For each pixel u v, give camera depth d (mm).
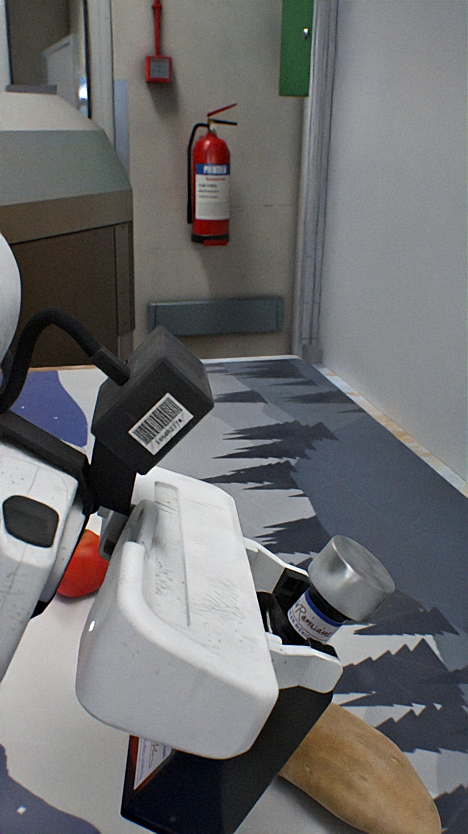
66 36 2818
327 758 478
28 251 1973
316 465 990
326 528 838
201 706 308
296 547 799
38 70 2830
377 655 641
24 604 301
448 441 991
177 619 335
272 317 3370
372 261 1173
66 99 2888
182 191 3108
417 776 474
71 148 2169
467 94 897
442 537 825
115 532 426
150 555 371
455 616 694
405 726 566
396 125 1070
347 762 471
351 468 984
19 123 2044
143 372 335
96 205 2204
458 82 914
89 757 532
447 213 957
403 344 1094
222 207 3008
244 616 356
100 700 313
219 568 390
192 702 307
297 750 491
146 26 2868
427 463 1006
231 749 314
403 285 1082
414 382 1069
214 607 352
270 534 823
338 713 501
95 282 2263
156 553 381
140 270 3169
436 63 959
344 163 1250
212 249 3222
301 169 3200
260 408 1179
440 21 943
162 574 365
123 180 2332
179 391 335
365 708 583
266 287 3344
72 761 529
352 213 1233
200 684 305
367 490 926
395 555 789
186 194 3116
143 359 357
